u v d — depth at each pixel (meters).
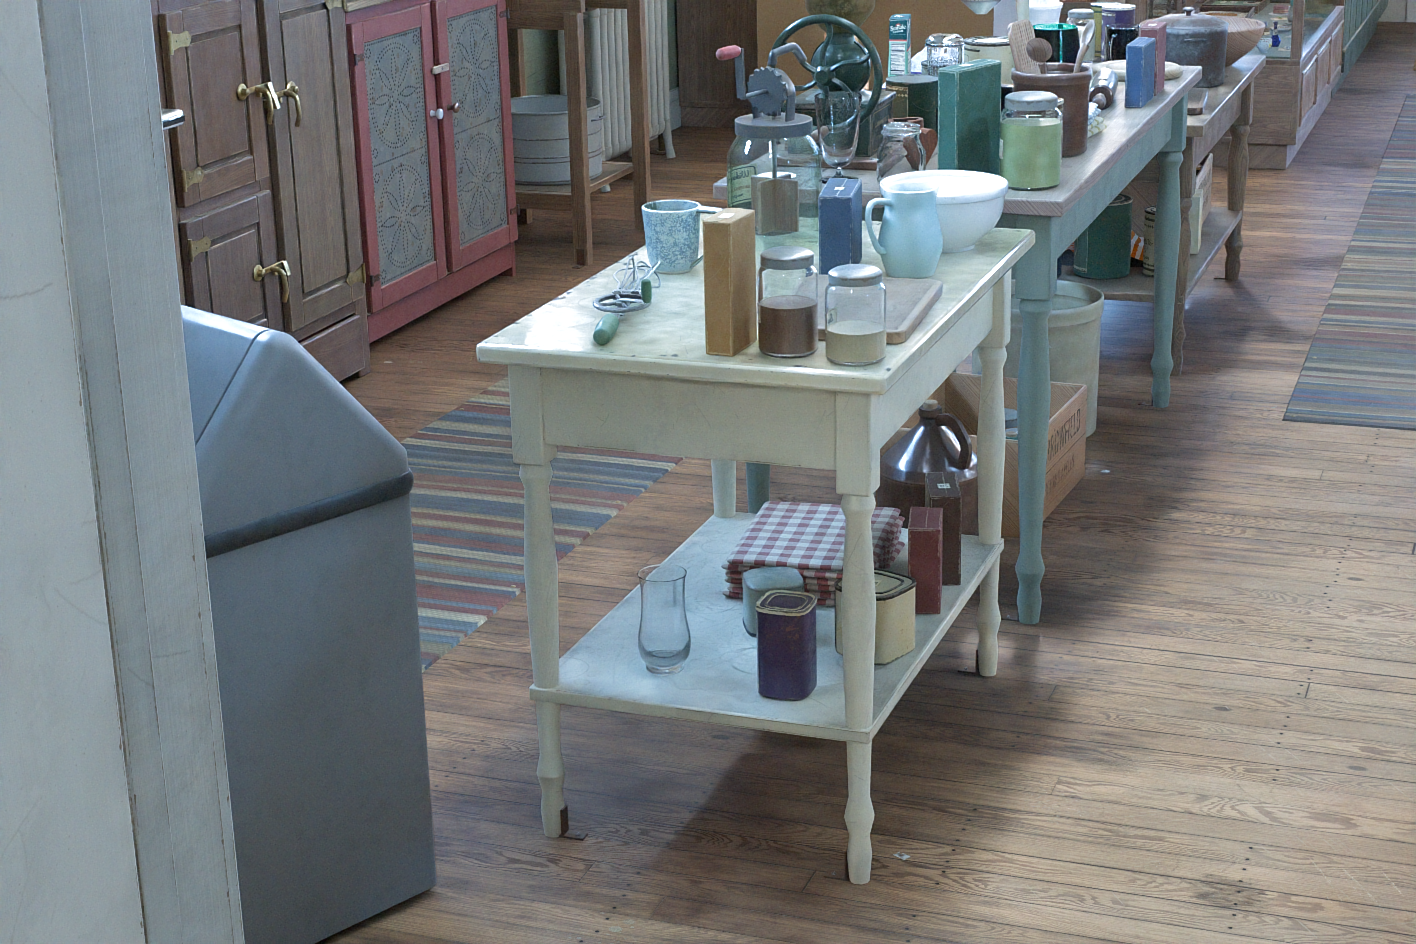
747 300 3.066
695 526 4.662
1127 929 3.107
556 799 3.379
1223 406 5.356
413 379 5.729
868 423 3.010
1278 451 5.031
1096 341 5.097
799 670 3.239
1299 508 4.680
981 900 3.191
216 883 1.216
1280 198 7.513
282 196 5.276
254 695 2.930
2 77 0.911
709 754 3.653
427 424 5.367
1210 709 3.770
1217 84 5.850
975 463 4.338
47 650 0.972
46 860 0.985
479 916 3.181
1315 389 5.451
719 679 3.335
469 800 3.519
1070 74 4.131
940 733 3.707
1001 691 3.857
